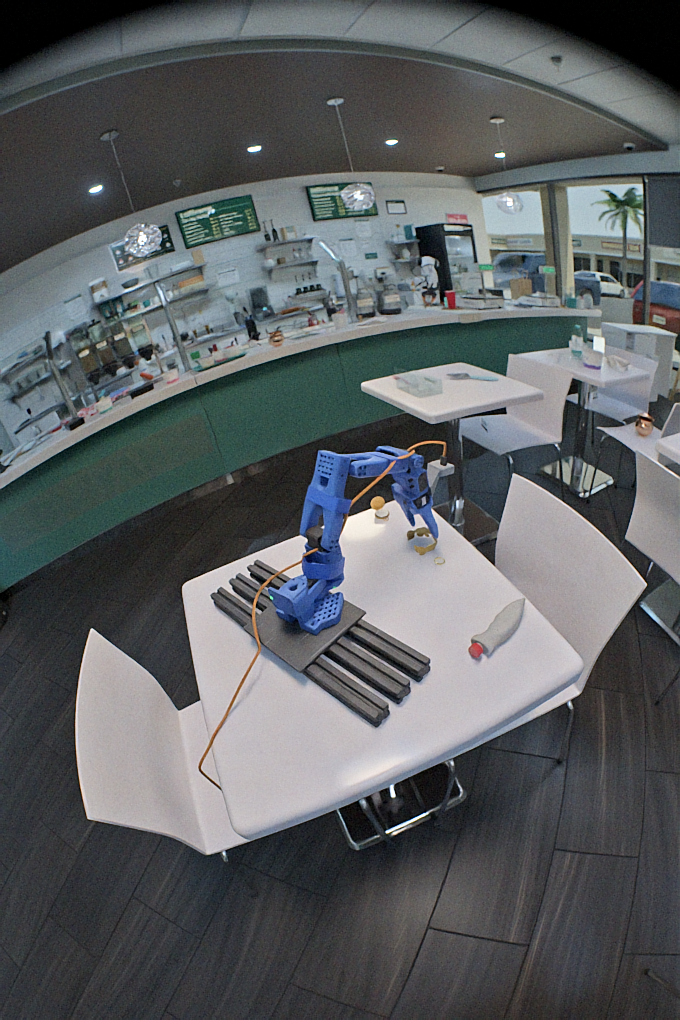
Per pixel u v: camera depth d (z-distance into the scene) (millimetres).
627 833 908
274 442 2795
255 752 577
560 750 1171
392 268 4445
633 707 1183
